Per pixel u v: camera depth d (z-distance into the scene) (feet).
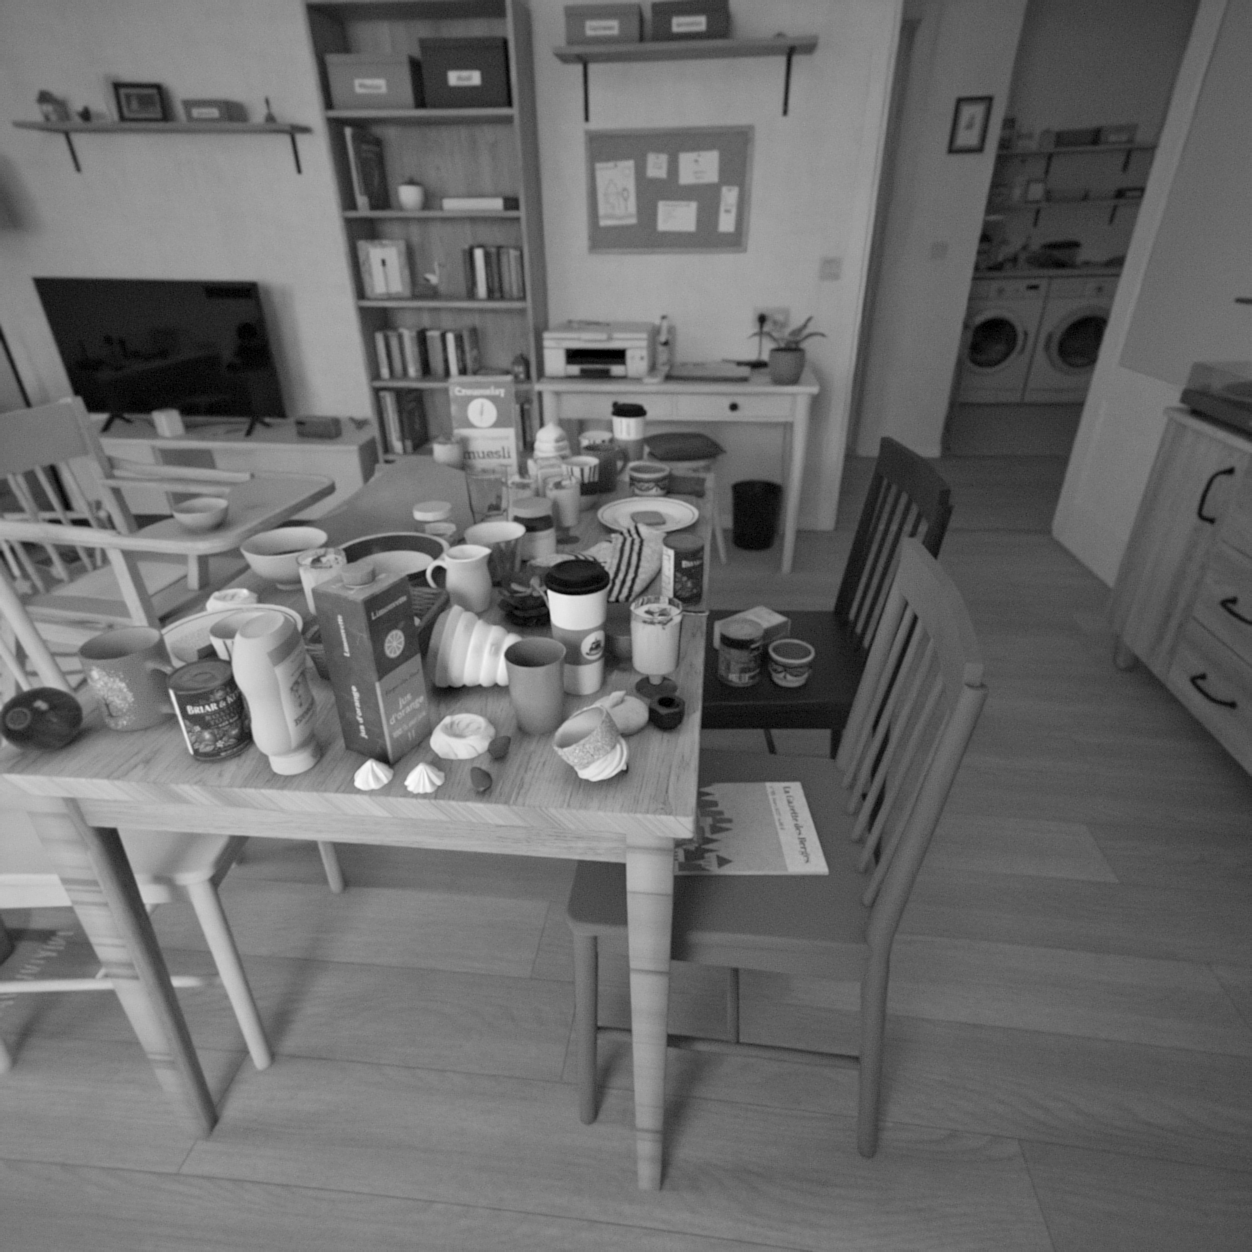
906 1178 3.967
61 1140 4.208
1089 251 19.328
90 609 5.586
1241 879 5.693
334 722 3.202
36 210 11.203
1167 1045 4.588
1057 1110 4.260
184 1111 4.061
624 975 4.992
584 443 5.971
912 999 4.832
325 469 11.061
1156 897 5.542
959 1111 4.250
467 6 8.938
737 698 5.091
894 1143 4.108
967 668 2.754
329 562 3.741
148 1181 4.019
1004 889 5.601
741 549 11.320
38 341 12.074
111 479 6.272
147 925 3.592
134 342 11.136
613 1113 4.245
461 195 10.351
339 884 5.607
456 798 2.771
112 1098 4.389
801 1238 3.745
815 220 10.097
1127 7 17.290
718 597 9.902
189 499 12.005
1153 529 7.398
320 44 9.181
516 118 9.088
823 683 5.243
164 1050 3.820
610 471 5.752
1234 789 6.554
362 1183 3.975
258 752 3.030
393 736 2.908
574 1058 4.515
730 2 9.211
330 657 2.825
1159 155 9.335
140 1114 4.307
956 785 6.606
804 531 11.930
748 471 11.690
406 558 4.423
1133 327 9.767
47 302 11.026
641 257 10.524
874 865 3.786
